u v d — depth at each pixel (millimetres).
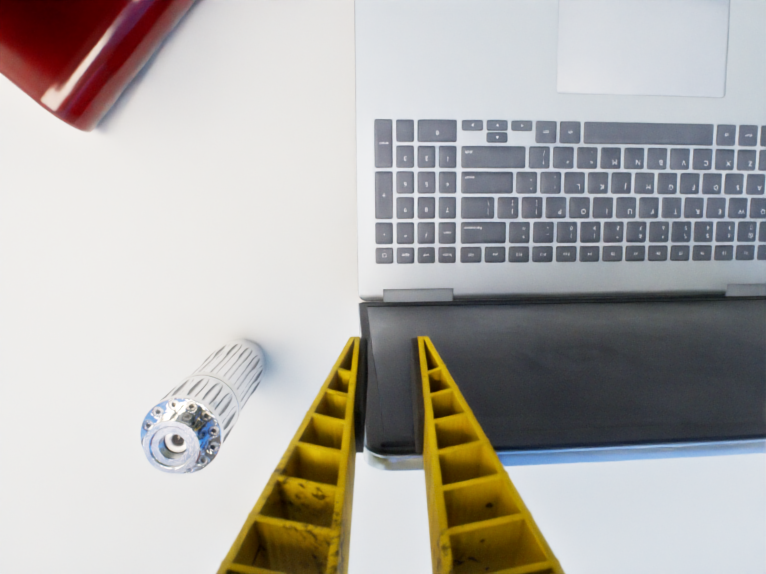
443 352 222
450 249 362
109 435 373
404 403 159
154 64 343
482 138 354
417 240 362
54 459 373
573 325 279
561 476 403
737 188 371
